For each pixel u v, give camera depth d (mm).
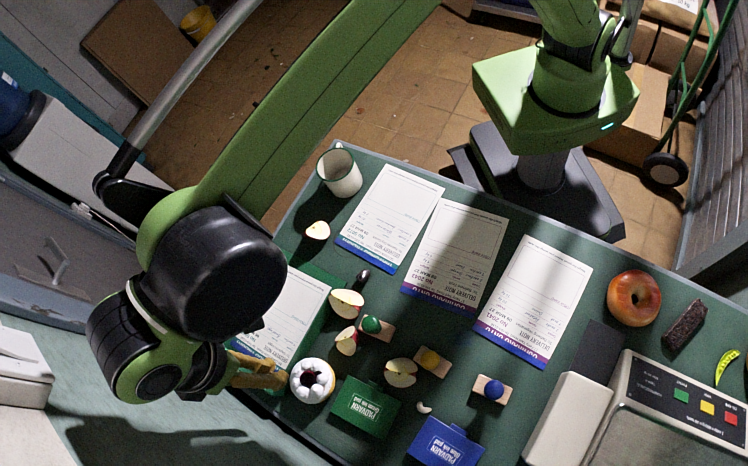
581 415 491
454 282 696
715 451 379
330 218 821
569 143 848
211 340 280
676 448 406
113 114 2342
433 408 624
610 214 1215
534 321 630
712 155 1127
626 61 815
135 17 2061
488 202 739
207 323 264
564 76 723
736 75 978
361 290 741
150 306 257
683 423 428
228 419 588
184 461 388
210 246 246
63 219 1193
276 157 309
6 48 1137
